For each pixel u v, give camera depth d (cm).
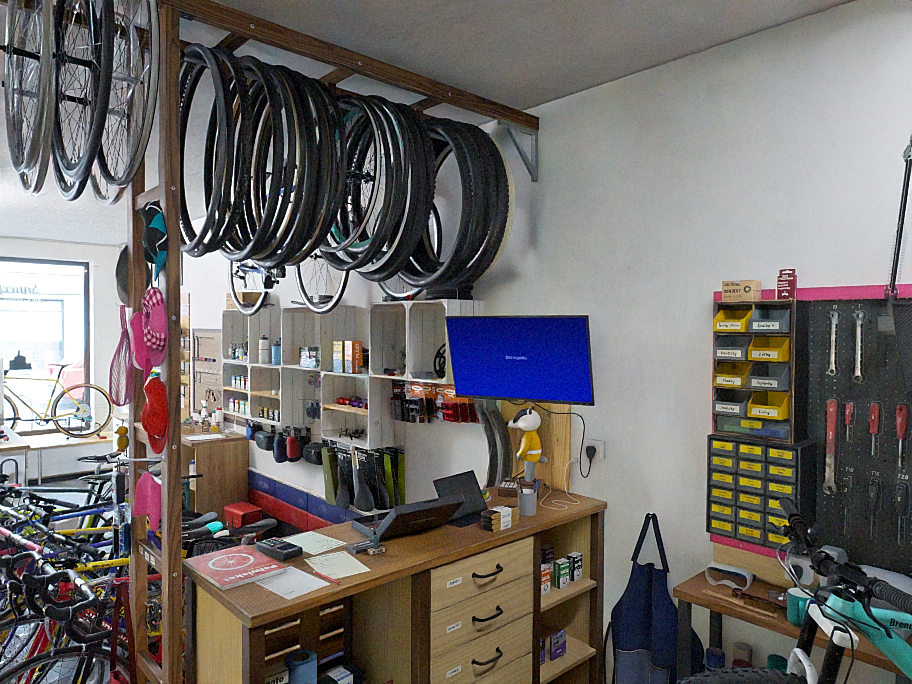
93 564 301.6
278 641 227.8
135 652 220.4
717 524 228.0
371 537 231.1
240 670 178.1
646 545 269.6
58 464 749.9
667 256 260.9
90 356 855.1
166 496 193.6
